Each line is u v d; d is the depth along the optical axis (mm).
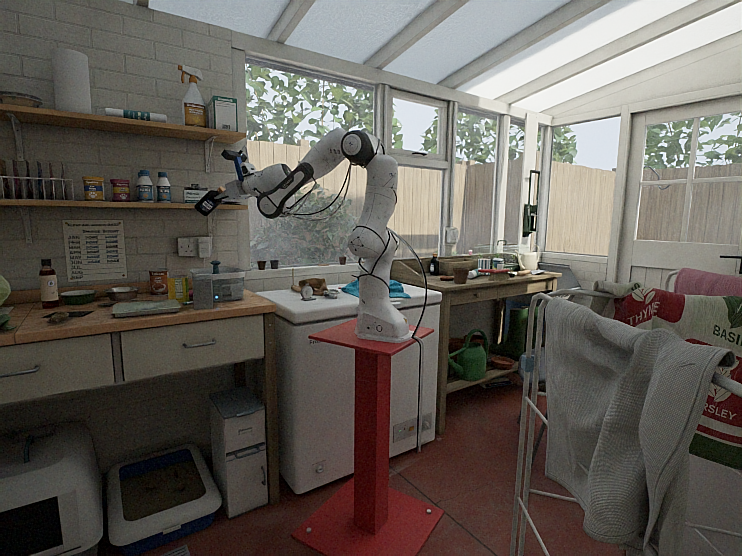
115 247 1687
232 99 1718
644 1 1991
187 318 1401
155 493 1701
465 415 2510
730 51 2362
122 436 1794
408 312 1938
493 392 2848
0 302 1346
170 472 1838
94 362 1268
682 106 2595
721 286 1027
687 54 2540
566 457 672
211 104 1727
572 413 630
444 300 2158
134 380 1358
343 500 1720
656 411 408
